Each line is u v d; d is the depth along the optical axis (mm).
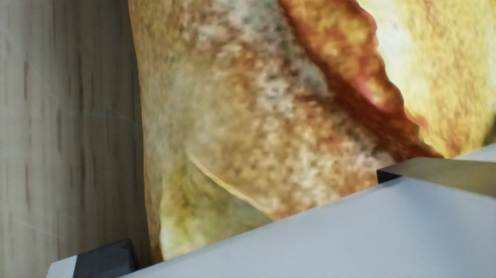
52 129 148
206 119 121
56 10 150
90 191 149
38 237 145
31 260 144
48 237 146
